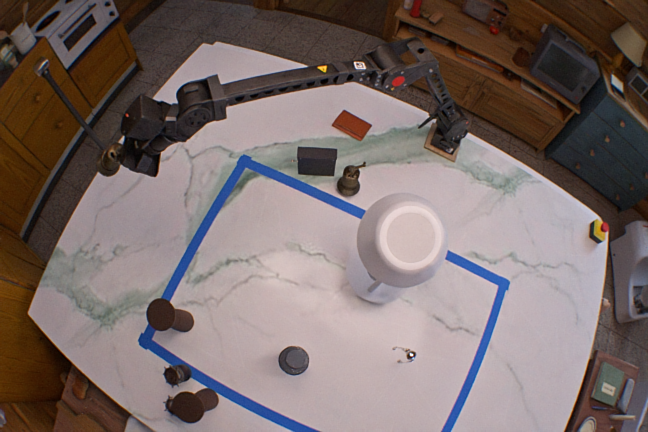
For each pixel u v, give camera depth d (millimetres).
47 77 604
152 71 2136
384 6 2425
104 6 1417
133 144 594
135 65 2079
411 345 882
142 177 1040
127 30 2287
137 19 2317
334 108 1135
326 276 944
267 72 1192
